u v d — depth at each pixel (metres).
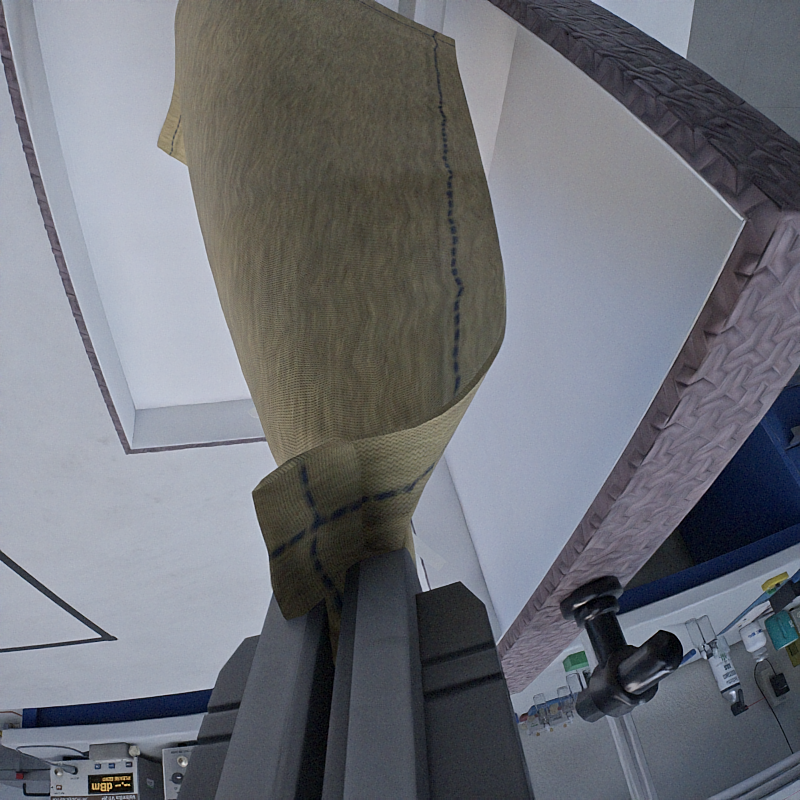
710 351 0.099
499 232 0.259
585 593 0.174
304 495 0.053
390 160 0.112
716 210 0.128
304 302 0.093
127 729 0.932
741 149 0.091
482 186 0.106
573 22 0.136
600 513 0.142
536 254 0.227
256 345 0.095
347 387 0.084
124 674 0.776
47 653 0.681
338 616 0.056
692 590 1.011
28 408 0.364
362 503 0.062
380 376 0.083
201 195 0.126
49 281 0.299
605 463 0.194
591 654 0.523
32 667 0.714
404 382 0.081
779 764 1.137
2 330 0.313
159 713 0.988
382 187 0.106
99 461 0.419
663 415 0.114
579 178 0.188
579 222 0.192
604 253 0.180
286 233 0.102
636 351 0.170
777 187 0.082
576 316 0.203
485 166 0.257
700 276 0.138
